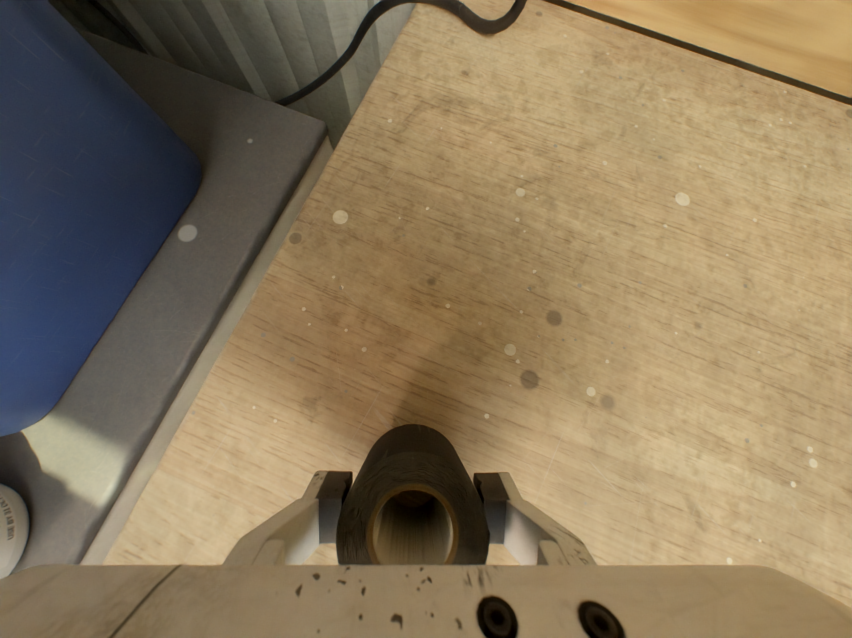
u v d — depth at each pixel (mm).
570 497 138
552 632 55
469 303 157
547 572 67
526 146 180
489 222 168
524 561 94
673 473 142
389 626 55
